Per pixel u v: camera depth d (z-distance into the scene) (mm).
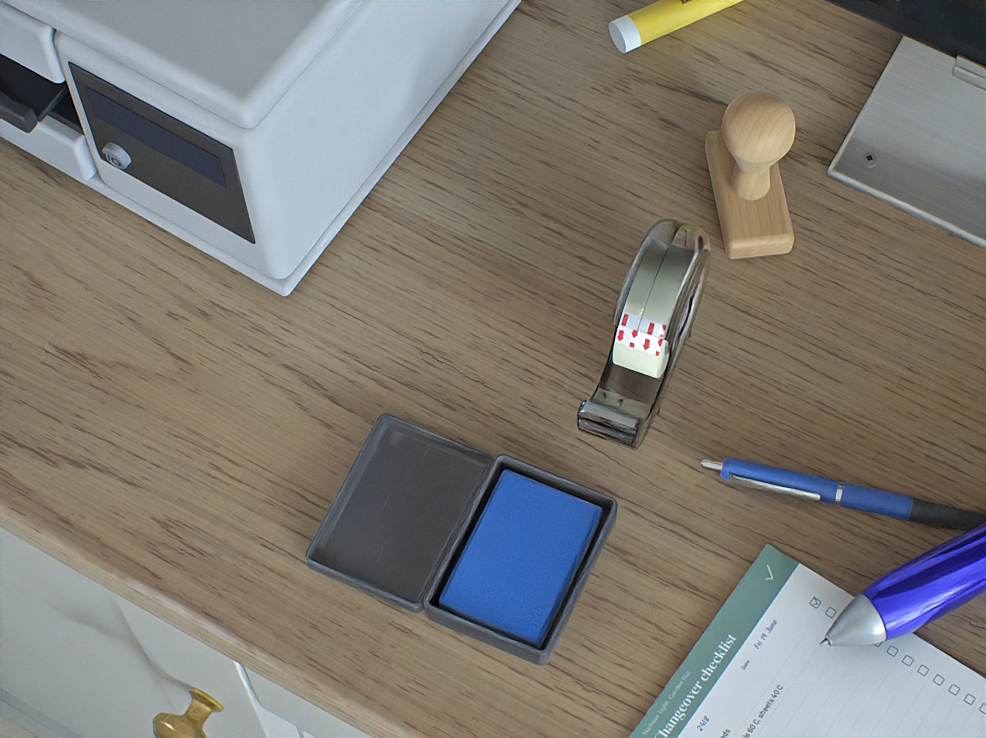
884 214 909
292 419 868
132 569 838
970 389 867
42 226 916
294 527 845
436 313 890
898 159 915
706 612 823
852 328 882
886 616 794
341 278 899
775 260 899
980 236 896
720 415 864
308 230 873
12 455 863
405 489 849
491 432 863
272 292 897
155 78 785
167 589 833
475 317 889
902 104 929
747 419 863
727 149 906
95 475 858
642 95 941
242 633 824
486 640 814
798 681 806
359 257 904
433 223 911
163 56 778
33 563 1015
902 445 856
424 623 824
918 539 836
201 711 1011
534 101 941
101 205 920
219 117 788
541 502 832
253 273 889
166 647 969
